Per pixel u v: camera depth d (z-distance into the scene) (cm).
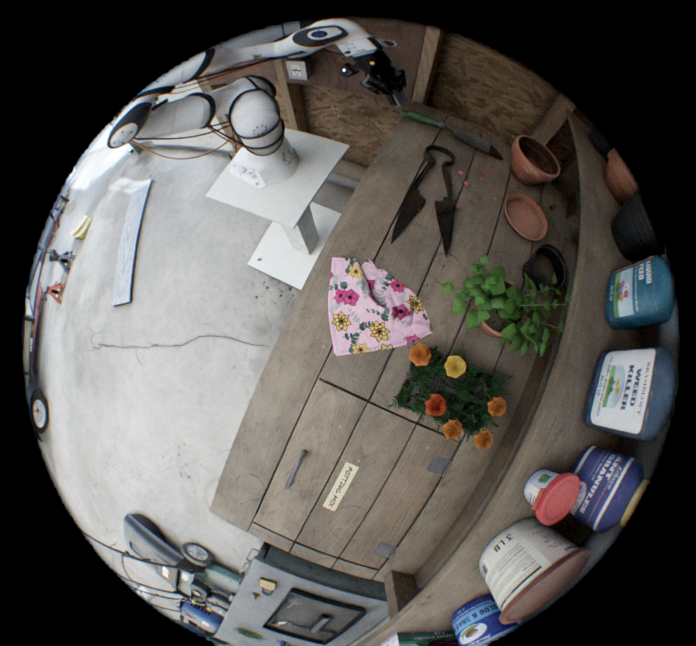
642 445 22.5
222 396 156.2
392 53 52.7
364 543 66.7
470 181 70.7
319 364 68.8
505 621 14.4
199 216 161.1
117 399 156.3
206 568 136.9
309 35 28.5
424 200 69.3
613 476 19.6
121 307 159.0
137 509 152.5
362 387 68.5
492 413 54.2
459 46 40.3
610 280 29.1
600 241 30.4
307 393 68.5
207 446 154.9
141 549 123.2
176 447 154.9
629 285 23.7
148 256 160.4
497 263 69.6
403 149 71.2
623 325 26.4
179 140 151.0
